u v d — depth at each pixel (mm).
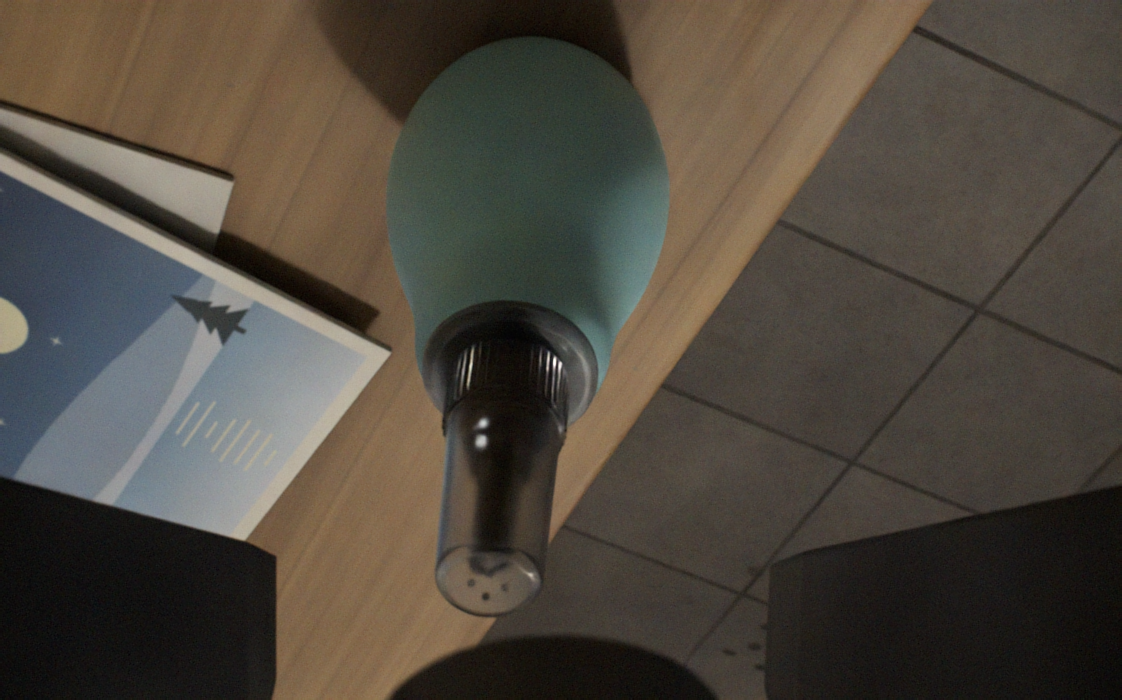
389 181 343
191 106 378
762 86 368
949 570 98
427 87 354
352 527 457
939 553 99
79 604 93
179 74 373
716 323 1512
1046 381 1535
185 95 376
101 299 401
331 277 405
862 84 367
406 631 482
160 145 385
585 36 363
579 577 1720
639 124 340
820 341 1519
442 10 360
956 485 1619
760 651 1776
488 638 1783
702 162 381
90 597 94
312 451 428
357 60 369
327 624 481
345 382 414
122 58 371
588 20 360
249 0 361
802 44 361
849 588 114
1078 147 1383
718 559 1695
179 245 391
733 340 1523
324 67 370
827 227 1443
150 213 394
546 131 324
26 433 429
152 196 391
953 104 1364
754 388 1556
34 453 433
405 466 442
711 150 379
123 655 100
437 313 307
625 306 326
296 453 429
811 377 1545
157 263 394
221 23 365
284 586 473
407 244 327
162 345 409
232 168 387
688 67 366
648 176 335
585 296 308
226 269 394
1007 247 1447
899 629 105
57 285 399
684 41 362
